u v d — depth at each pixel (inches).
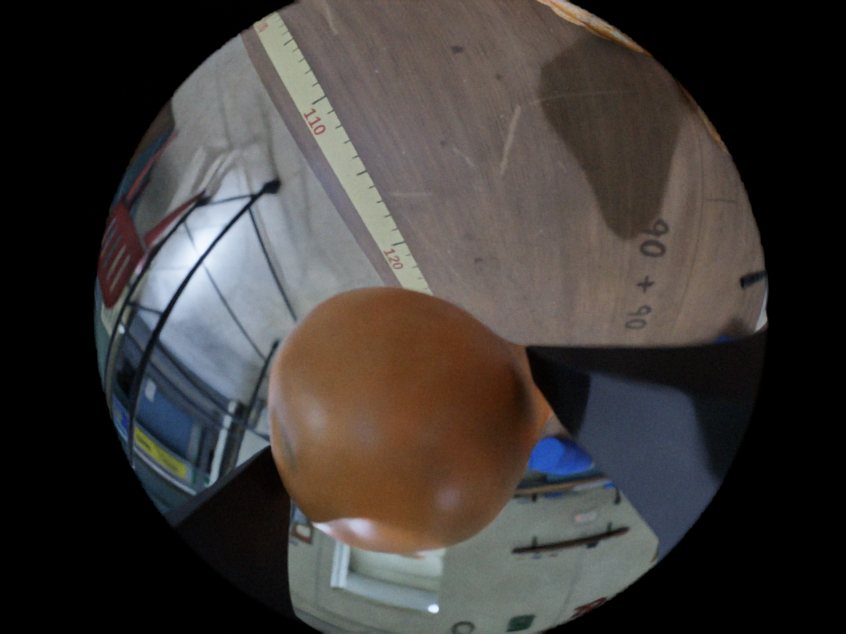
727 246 4.42
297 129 4.53
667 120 2.89
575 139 4.19
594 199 5.10
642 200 4.74
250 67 19.87
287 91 3.77
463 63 3.41
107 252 12.95
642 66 2.01
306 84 3.70
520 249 6.46
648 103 2.84
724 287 5.61
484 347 2.02
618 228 5.48
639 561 31.66
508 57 3.16
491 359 1.99
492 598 48.43
